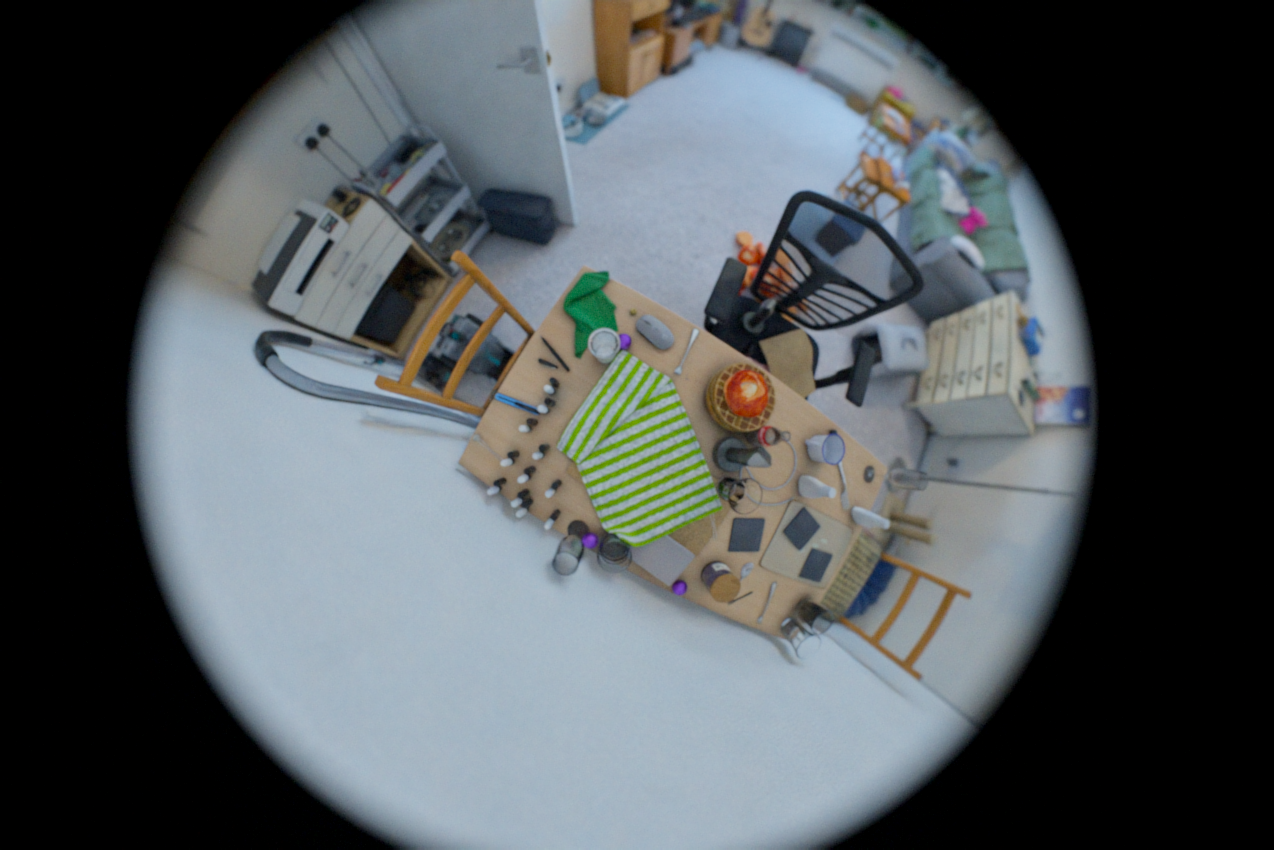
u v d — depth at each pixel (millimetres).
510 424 763
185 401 185
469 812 95
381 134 792
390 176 900
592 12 975
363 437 554
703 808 154
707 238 1579
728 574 641
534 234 1436
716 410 692
